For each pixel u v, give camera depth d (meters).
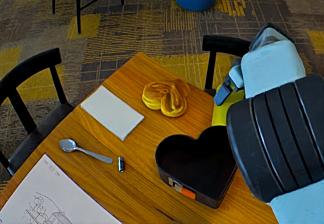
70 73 1.705
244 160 0.303
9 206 0.605
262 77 0.395
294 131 0.303
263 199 0.328
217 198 0.867
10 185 0.638
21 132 1.372
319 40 2.624
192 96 1.030
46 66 0.945
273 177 0.310
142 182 0.816
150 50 2.021
